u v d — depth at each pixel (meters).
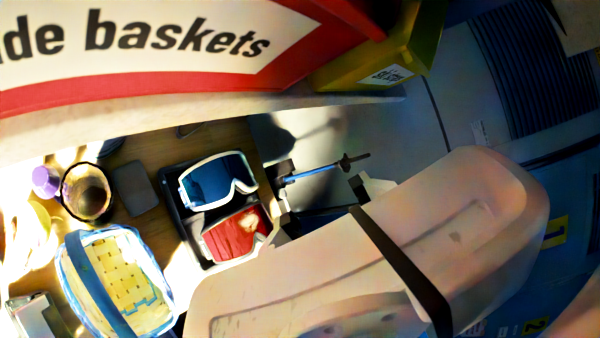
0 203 0.139
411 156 0.705
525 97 0.427
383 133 0.750
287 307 0.086
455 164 0.097
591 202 0.273
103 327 0.190
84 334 0.190
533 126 0.427
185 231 0.418
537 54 0.356
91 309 0.191
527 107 0.427
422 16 0.187
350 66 0.110
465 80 0.539
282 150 1.061
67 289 0.158
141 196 0.362
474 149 0.094
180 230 0.397
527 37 0.370
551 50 0.324
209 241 0.393
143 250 0.276
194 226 0.436
